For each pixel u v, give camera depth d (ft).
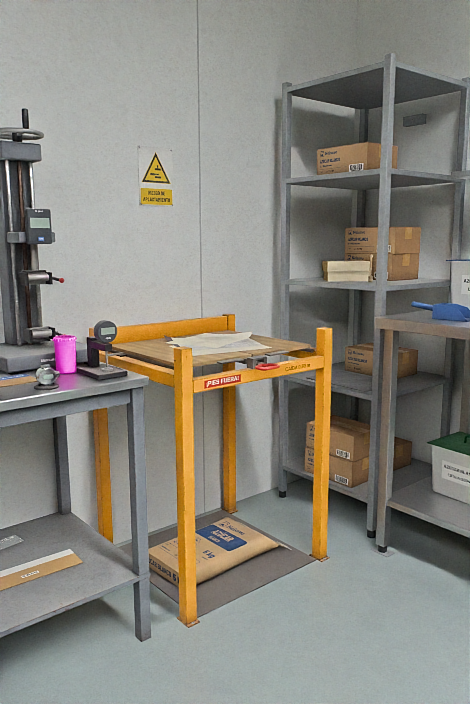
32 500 7.026
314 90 8.083
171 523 8.382
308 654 5.751
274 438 9.456
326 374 7.027
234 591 6.756
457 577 7.054
